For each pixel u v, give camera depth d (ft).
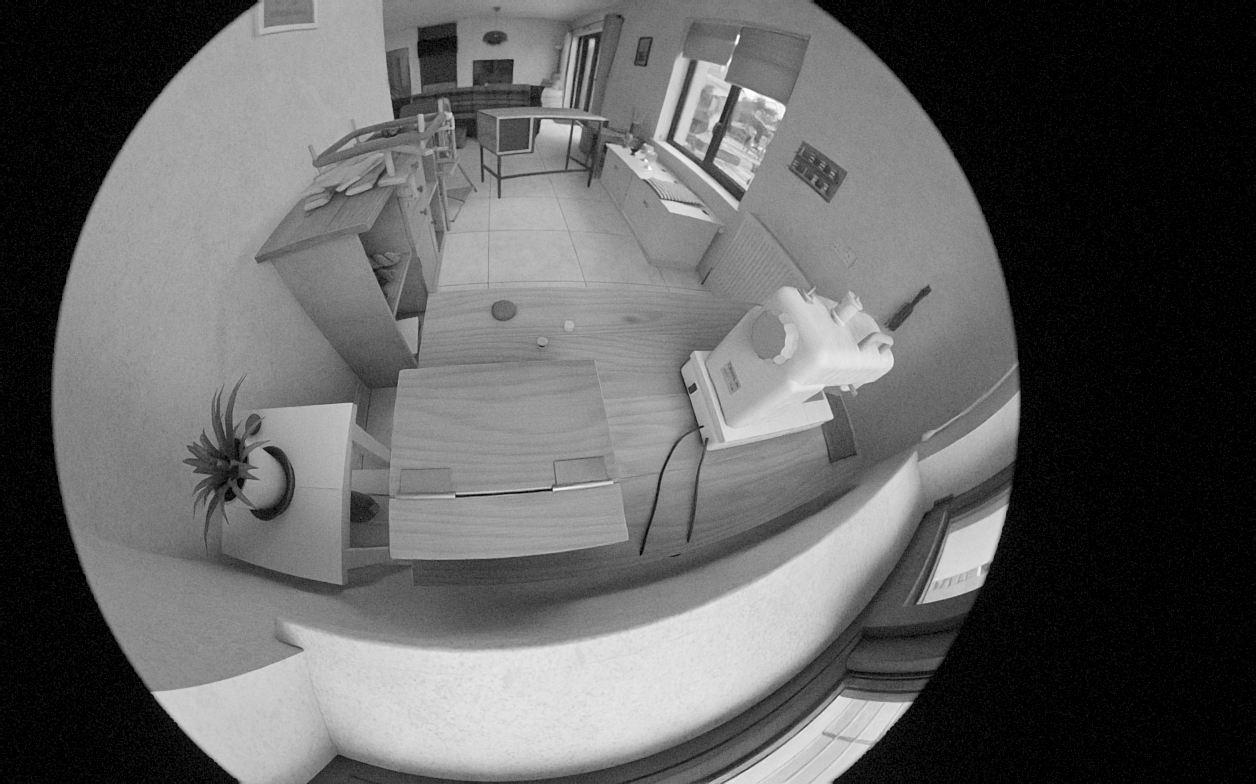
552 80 12.062
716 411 1.426
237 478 0.959
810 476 1.524
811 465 1.564
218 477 0.831
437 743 0.389
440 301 1.934
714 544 1.936
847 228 2.088
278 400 2.137
